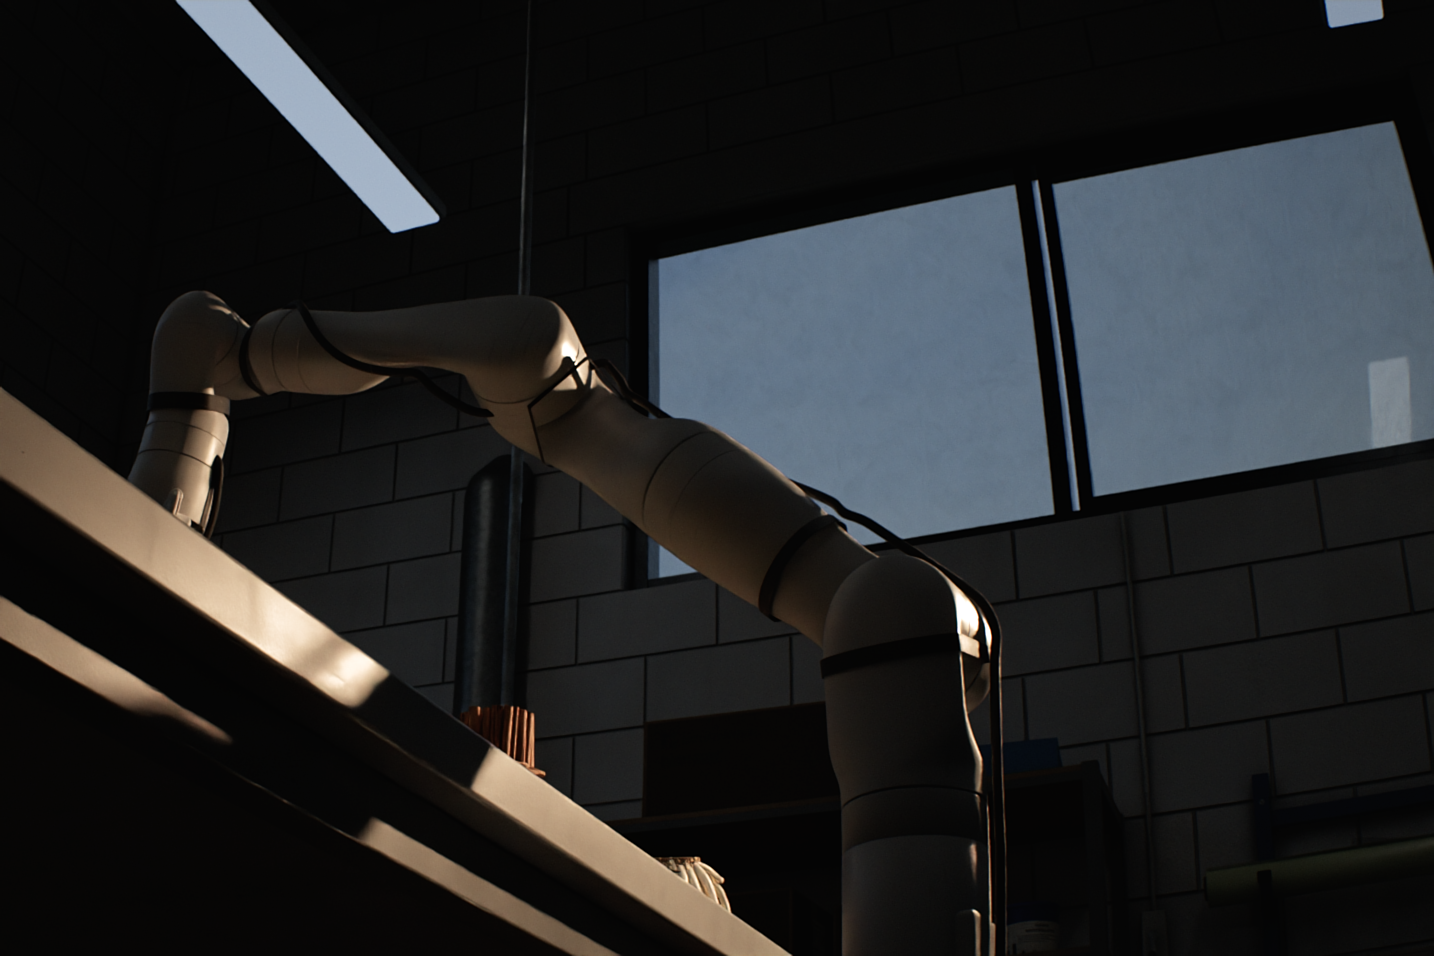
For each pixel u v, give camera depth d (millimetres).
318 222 6152
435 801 1063
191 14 4183
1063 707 4304
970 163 5118
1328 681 3995
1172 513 4361
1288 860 3763
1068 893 4111
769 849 4362
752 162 5413
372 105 6279
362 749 986
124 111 6485
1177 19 4906
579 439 1421
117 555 785
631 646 4945
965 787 1082
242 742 903
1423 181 4398
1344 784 3879
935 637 1106
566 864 1170
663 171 5556
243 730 905
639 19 5862
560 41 5983
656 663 4889
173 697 857
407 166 4752
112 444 6150
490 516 5110
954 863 1057
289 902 1300
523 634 5120
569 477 5261
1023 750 3928
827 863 4402
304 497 5688
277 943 1423
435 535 5398
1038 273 4872
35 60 6042
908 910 1047
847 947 1073
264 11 4198
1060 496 4586
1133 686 4237
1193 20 4879
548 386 1416
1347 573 4072
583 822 1184
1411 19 4529
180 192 6545
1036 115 5009
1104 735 4225
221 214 6394
